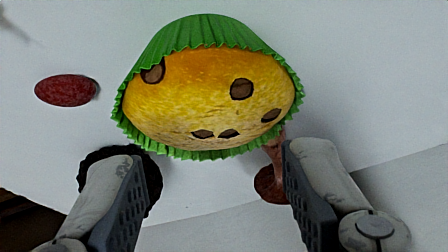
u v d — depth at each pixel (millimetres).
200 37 135
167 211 302
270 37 171
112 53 169
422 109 226
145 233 441
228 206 306
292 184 94
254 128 159
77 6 149
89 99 179
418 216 325
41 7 147
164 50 135
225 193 287
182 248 410
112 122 207
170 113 145
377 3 161
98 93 188
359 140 246
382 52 185
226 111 145
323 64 187
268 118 159
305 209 85
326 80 197
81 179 208
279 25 166
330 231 75
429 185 332
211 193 285
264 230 379
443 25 175
